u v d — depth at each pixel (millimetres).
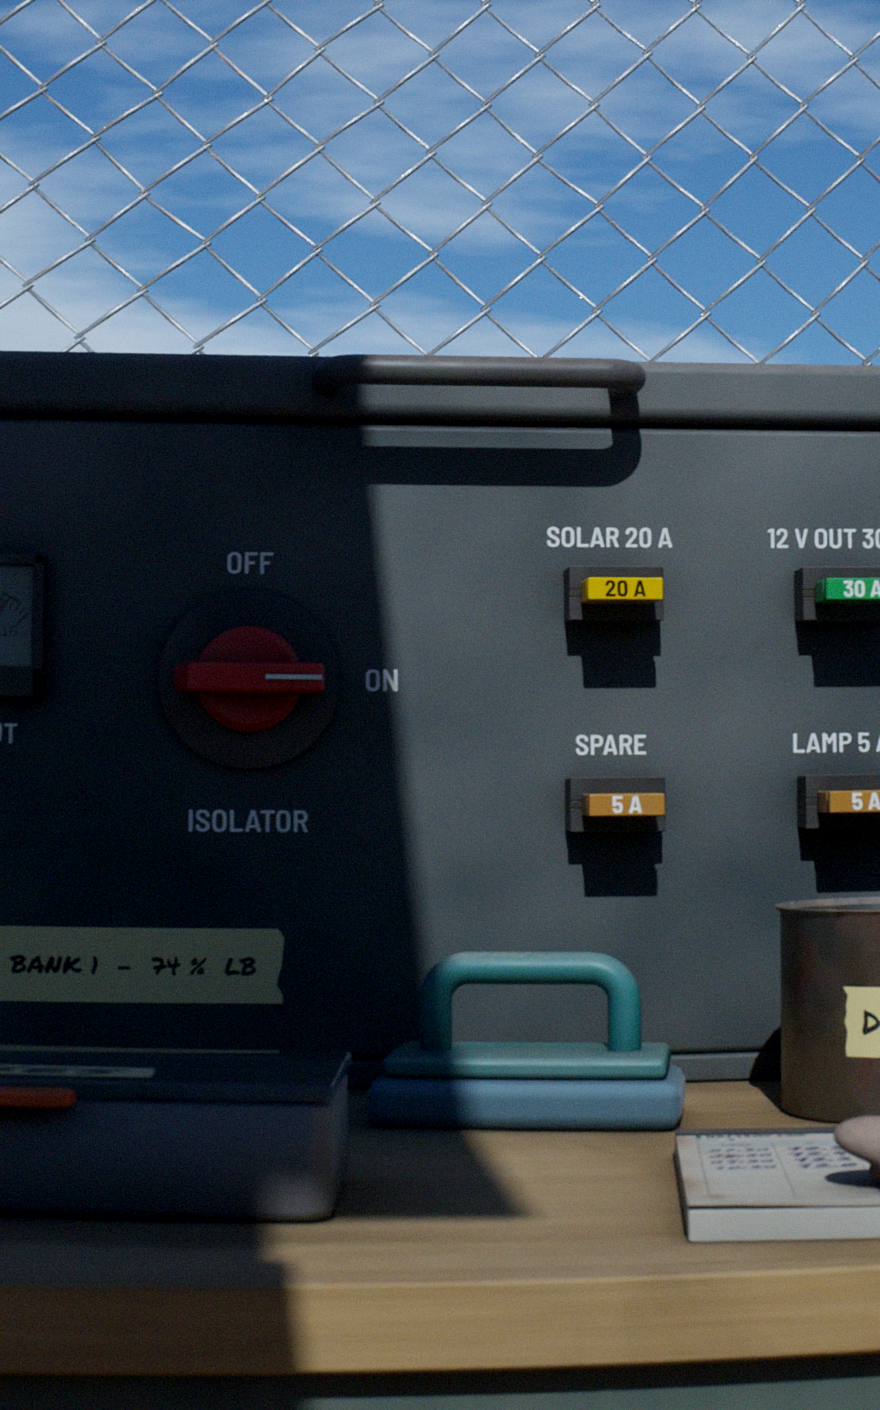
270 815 960
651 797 941
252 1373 565
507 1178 729
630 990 859
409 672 977
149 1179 648
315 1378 576
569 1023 959
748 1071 964
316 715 963
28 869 944
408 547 986
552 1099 827
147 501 976
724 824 981
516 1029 956
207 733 957
